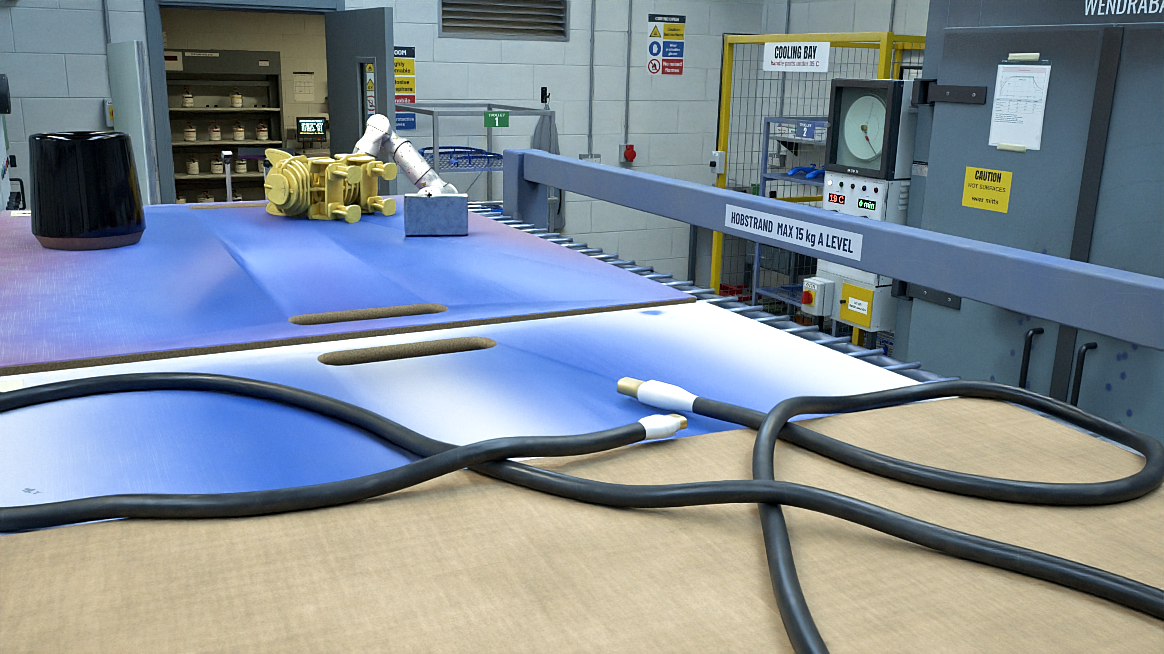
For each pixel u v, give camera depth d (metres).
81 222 0.791
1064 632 0.278
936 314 3.781
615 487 0.347
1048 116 3.271
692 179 7.231
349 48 5.504
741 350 0.563
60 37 5.219
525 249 0.851
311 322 0.623
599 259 0.882
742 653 0.265
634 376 0.511
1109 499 0.358
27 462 0.387
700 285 7.489
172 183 5.634
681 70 6.970
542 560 0.311
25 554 0.308
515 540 0.324
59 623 0.271
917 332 3.876
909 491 0.369
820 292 4.227
